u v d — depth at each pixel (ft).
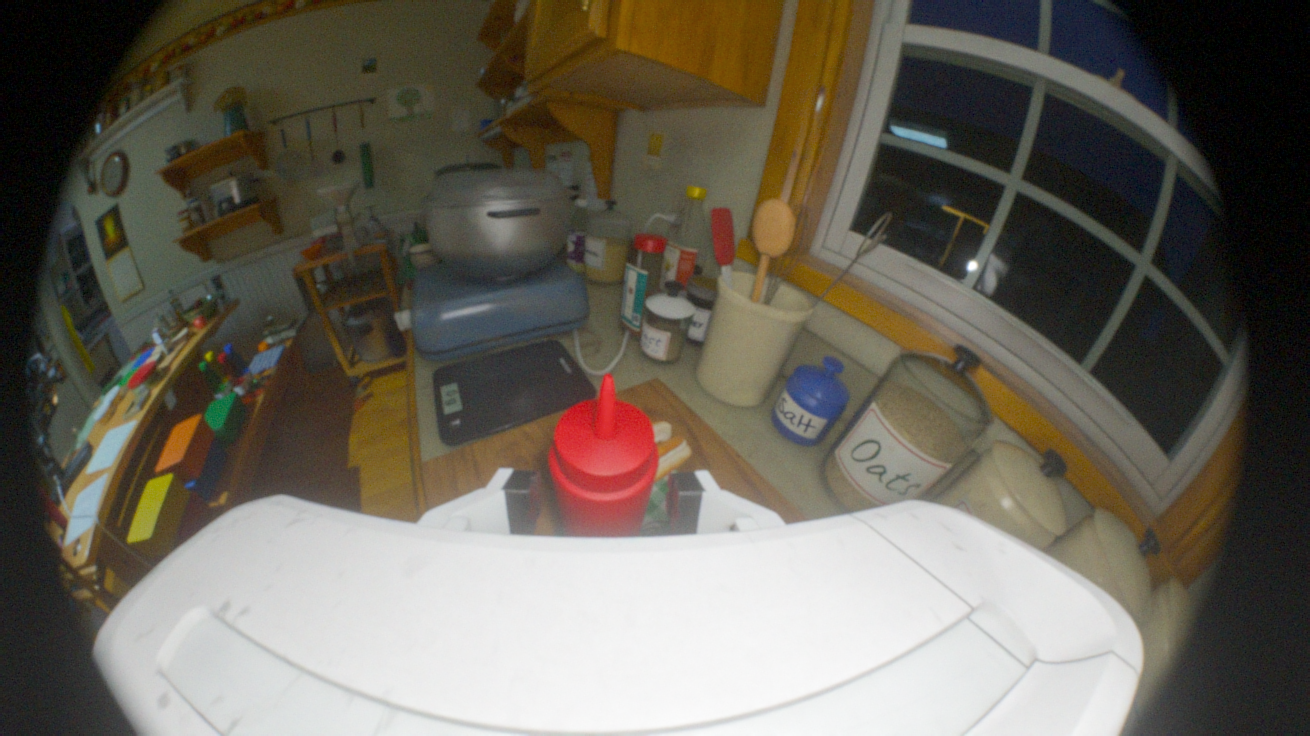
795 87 1.088
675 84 1.348
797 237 1.513
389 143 3.936
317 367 5.180
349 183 3.032
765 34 0.999
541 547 0.174
